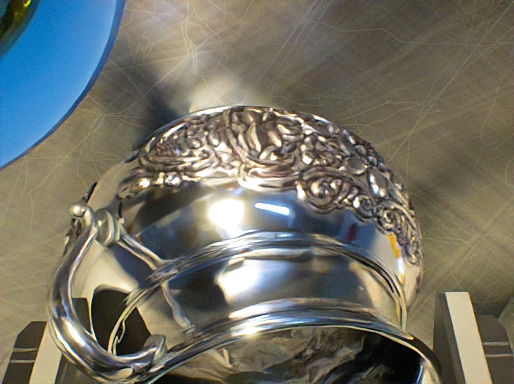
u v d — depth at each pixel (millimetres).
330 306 238
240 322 232
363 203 257
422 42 282
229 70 278
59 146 286
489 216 333
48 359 238
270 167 251
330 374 308
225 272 245
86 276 262
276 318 229
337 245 252
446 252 341
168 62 273
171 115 285
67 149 287
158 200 252
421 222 329
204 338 231
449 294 255
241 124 261
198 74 278
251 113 262
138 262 252
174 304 246
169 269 248
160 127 287
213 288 243
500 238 341
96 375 226
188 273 248
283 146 256
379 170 270
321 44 278
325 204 253
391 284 264
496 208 331
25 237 306
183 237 249
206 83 280
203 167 252
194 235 248
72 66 215
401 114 298
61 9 213
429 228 332
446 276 349
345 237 254
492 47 287
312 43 277
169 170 254
